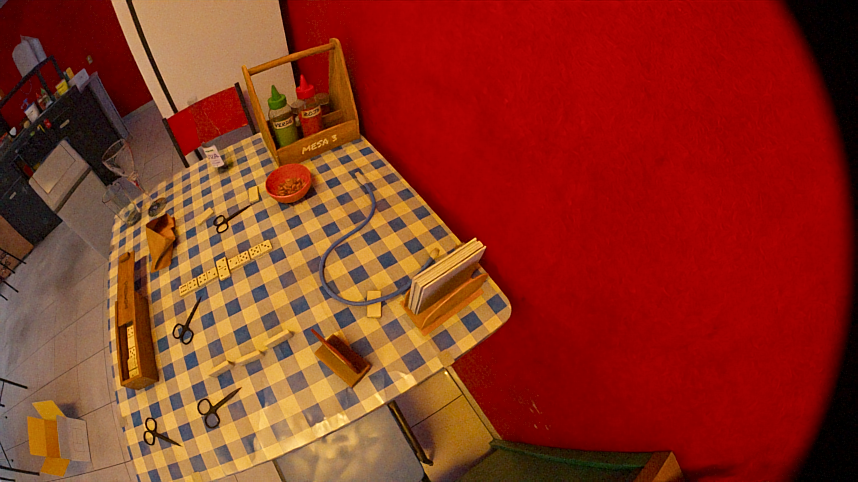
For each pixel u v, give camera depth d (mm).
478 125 377
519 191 368
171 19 549
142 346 391
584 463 376
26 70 668
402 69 462
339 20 552
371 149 701
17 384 700
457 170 479
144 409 357
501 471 626
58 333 1080
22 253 1370
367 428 609
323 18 615
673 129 142
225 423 365
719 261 135
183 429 349
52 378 898
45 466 440
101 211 1177
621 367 291
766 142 61
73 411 828
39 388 827
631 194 213
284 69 941
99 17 1373
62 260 1410
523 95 280
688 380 182
